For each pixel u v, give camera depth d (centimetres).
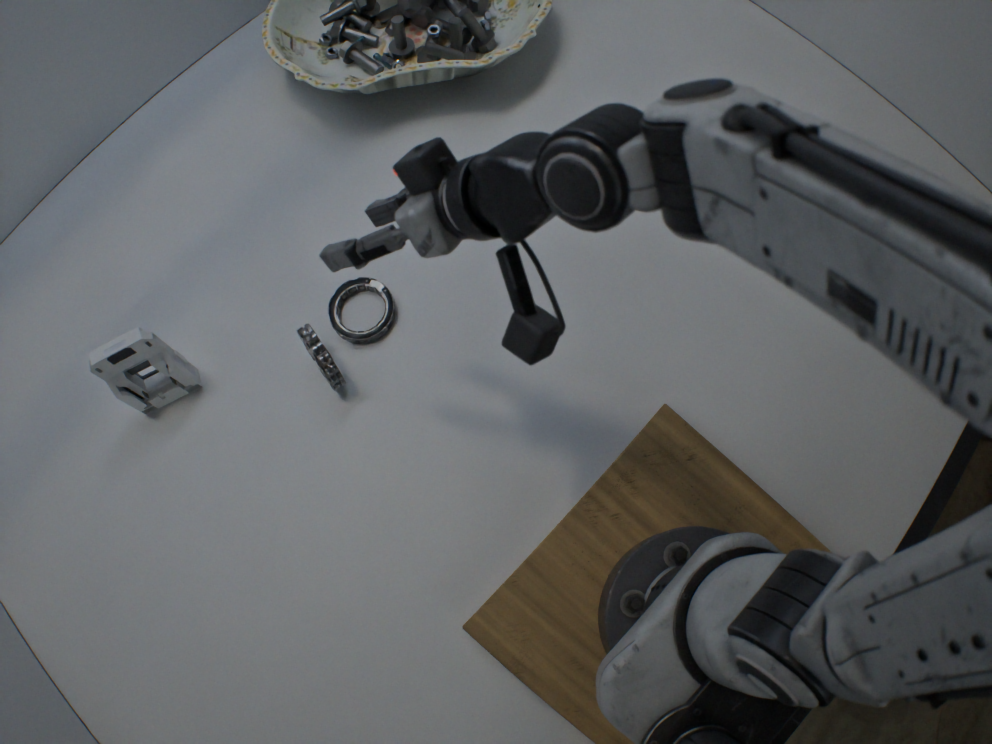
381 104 83.1
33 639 60.3
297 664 61.7
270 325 73.1
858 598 23.5
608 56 86.5
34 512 65.2
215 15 82.6
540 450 69.3
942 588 17.6
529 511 67.3
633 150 25.8
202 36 83.6
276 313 73.6
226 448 68.6
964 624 16.8
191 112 82.9
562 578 63.4
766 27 90.0
